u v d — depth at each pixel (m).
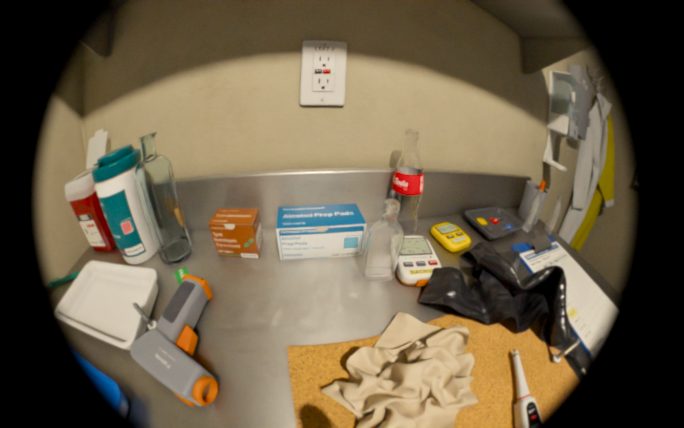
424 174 0.382
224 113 0.303
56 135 0.113
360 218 0.313
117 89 0.204
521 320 0.163
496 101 0.363
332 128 0.350
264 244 0.338
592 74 0.316
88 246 0.230
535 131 0.419
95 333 0.079
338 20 0.261
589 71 0.301
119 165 0.180
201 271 0.264
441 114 0.364
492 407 0.081
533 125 0.408
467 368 0.127
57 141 0.119
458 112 0.366
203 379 0.102
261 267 0.291
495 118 0.383
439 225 0.377
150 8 0.145
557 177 0.549
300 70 0.296
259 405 0.113
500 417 0.066
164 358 0.099
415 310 0.230
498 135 0.405
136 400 0.058
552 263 0.251
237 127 0.319
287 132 0.340
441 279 0.237
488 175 0.414
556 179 0.552
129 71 0.199
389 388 0.117
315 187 0.359
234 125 0.317
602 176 0.513
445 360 0.131
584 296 0.144
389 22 0.269
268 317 0.216
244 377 0.139
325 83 0.307
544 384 0.071
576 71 0.272
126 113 0.238
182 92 0.265
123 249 0.213
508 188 0.448
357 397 0.114
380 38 0.285
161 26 0.180
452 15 0.259
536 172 0.494
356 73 0.312
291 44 0.272
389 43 0.291
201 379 0.100
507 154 0.435
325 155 0.369
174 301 0.169
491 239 0.345
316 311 0.232
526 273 0.252
